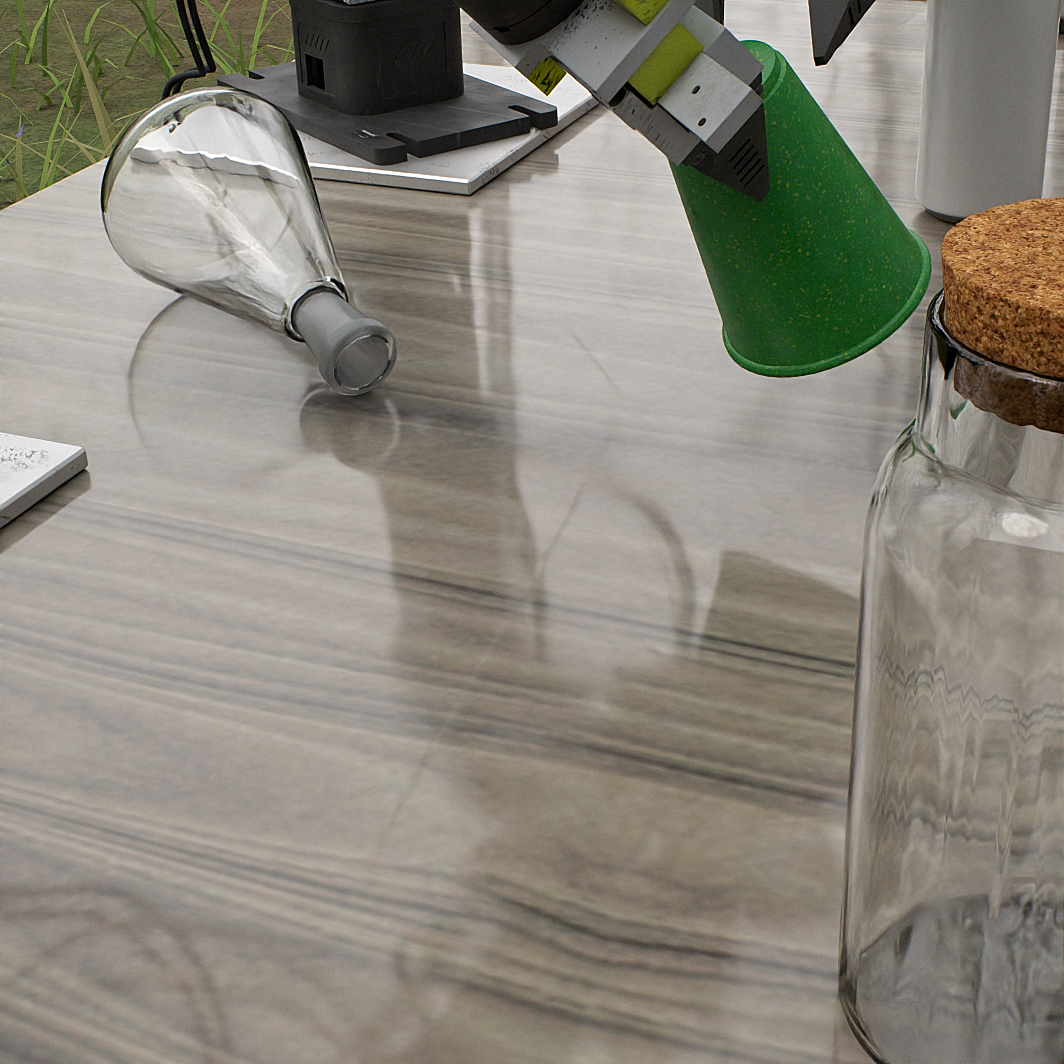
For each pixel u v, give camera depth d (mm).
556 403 804
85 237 1011
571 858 532
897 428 771
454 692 609
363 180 1073
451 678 616
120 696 613
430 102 1149
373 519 716
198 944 505
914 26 1360
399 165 1074
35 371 852
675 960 493
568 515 714
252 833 547
